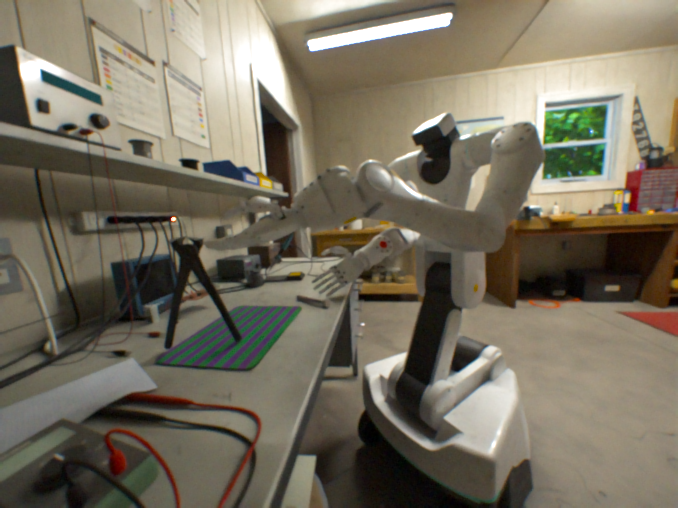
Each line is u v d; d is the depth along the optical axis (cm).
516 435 78.5
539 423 114.9
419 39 220.5
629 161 266.2
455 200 77.6
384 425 88.1
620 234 263.4
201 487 22.3
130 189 79.0
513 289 246.6
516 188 56.0
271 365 41.3
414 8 186.1
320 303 68.4
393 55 241.3
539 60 260.5
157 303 71.0
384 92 299.6
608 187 272.6
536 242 297.4
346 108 310.7
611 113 269.5
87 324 64.6
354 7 182.3
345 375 160.8
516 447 77.6
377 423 92.4
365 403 103.5
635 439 102.9
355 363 157.3
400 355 114.5
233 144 138.3
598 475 90.3
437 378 82.1
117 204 75.0
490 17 198.2
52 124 41.0
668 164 253.7
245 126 151.8
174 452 26.0
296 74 256.9
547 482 89.5
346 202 42.5
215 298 47.1
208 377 39.0
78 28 65.0
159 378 39.3
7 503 18.6
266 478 22.9
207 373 40.0
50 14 59.0
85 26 66.9
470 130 289.7
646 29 217.4
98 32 69.6
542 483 89.3
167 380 38.7
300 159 263.4
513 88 274.7
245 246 48.8
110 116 50.8
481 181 297.1
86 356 46.0
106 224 68.6
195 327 58.8
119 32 76.1
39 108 39.1
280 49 213.4
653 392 127.6
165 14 93.6
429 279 90.2
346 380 155.7
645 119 257.1
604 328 197.8
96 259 68.7
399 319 242.0
